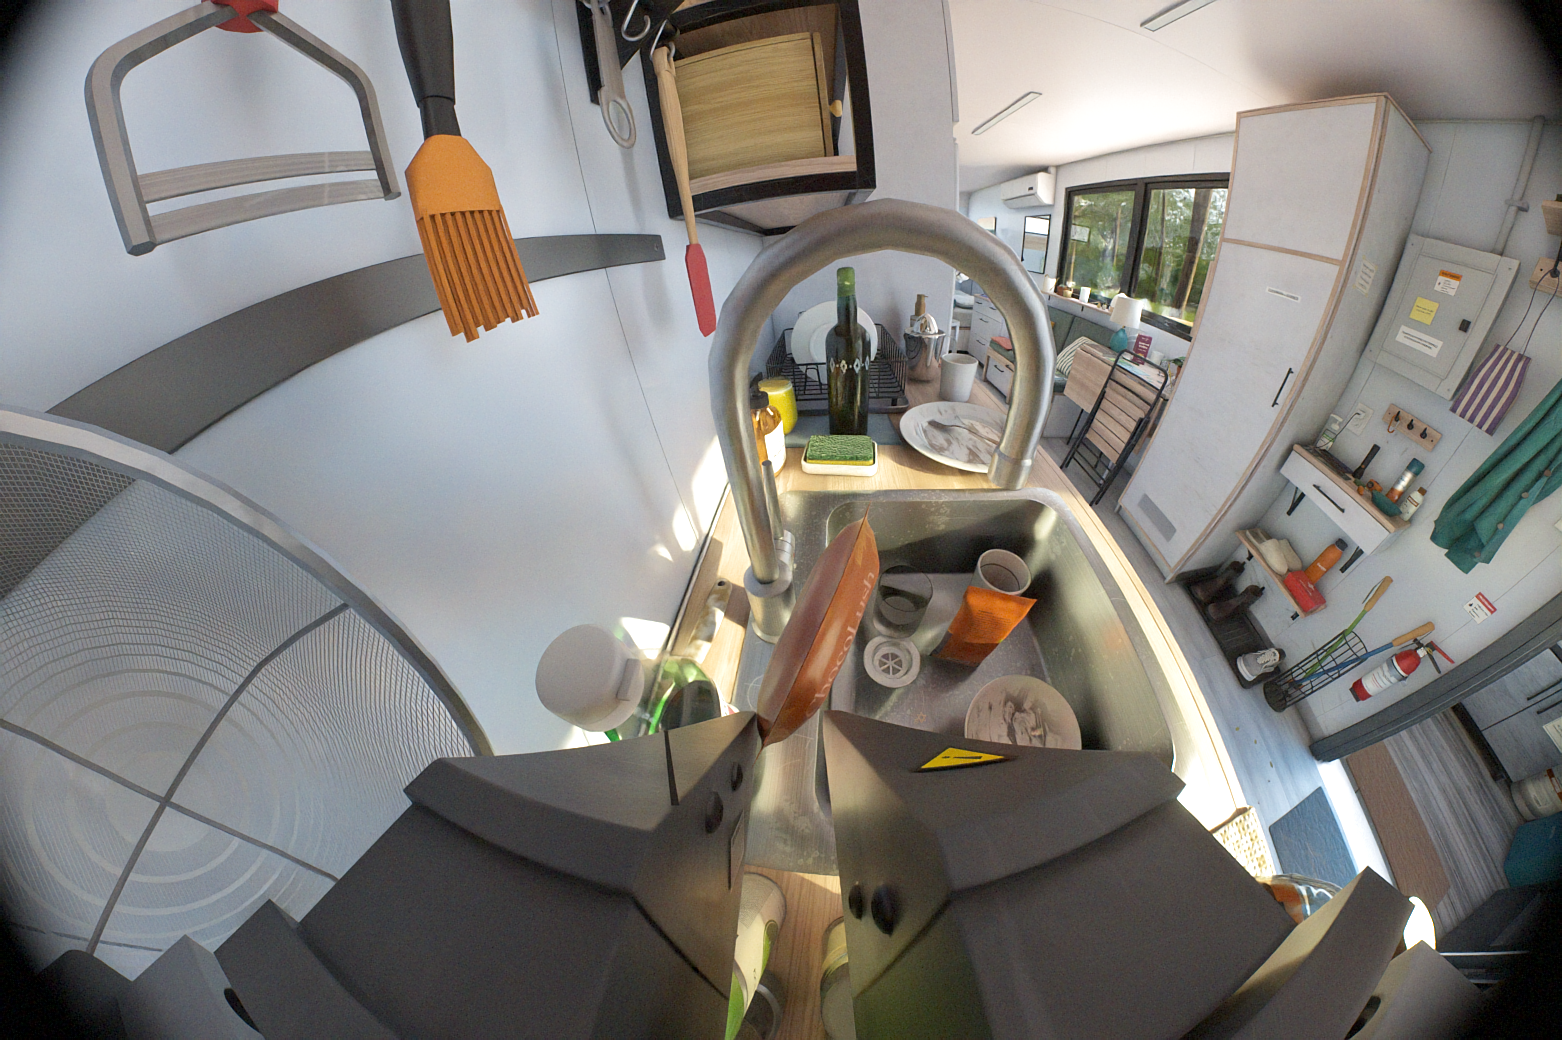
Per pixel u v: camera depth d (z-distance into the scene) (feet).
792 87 0.732
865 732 0.183
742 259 2.053
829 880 0.484
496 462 0.476
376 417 0.268
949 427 1.949
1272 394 1.500
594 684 0.273
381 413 0.274
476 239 0.233
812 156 0.891
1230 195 1.259
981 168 7.123
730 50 0.649
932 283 2.703
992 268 0.364
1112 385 4.472
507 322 0.472
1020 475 0.557
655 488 1.040
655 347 1.019
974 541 1.588
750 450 0.639
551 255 0.532
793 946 0.363
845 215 0.363
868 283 2.816
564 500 0.647
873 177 0.859
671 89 0.528
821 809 0.634
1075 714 0.924
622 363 0.847
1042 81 2.179
